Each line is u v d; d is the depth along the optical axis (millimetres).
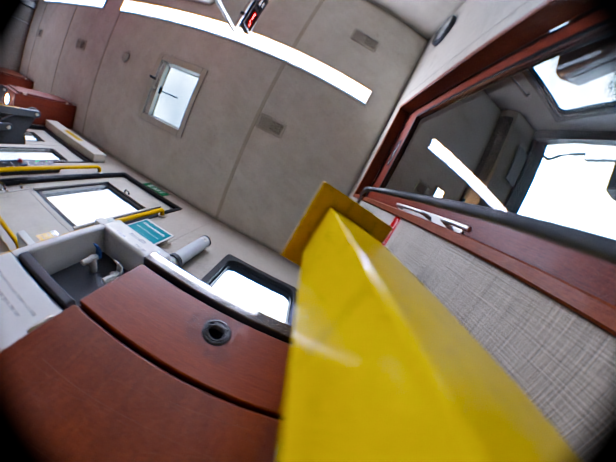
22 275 184
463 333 86
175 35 1210
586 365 85
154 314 275
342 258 140
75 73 1198
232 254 1335
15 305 145
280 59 1310
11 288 153
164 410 164
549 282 158
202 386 226
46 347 116
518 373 149
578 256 166
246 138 1498
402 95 1347
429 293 137
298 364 106
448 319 96
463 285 306
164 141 1489
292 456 56
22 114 503
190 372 230
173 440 140
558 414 86
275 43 1259
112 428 110
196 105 1411
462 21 696
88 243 409
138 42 1193
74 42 1077
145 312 266
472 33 565
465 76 639
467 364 51
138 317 249
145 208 1181
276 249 1764
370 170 1365
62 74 1174
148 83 1313
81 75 1217
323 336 100
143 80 1313
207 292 391
